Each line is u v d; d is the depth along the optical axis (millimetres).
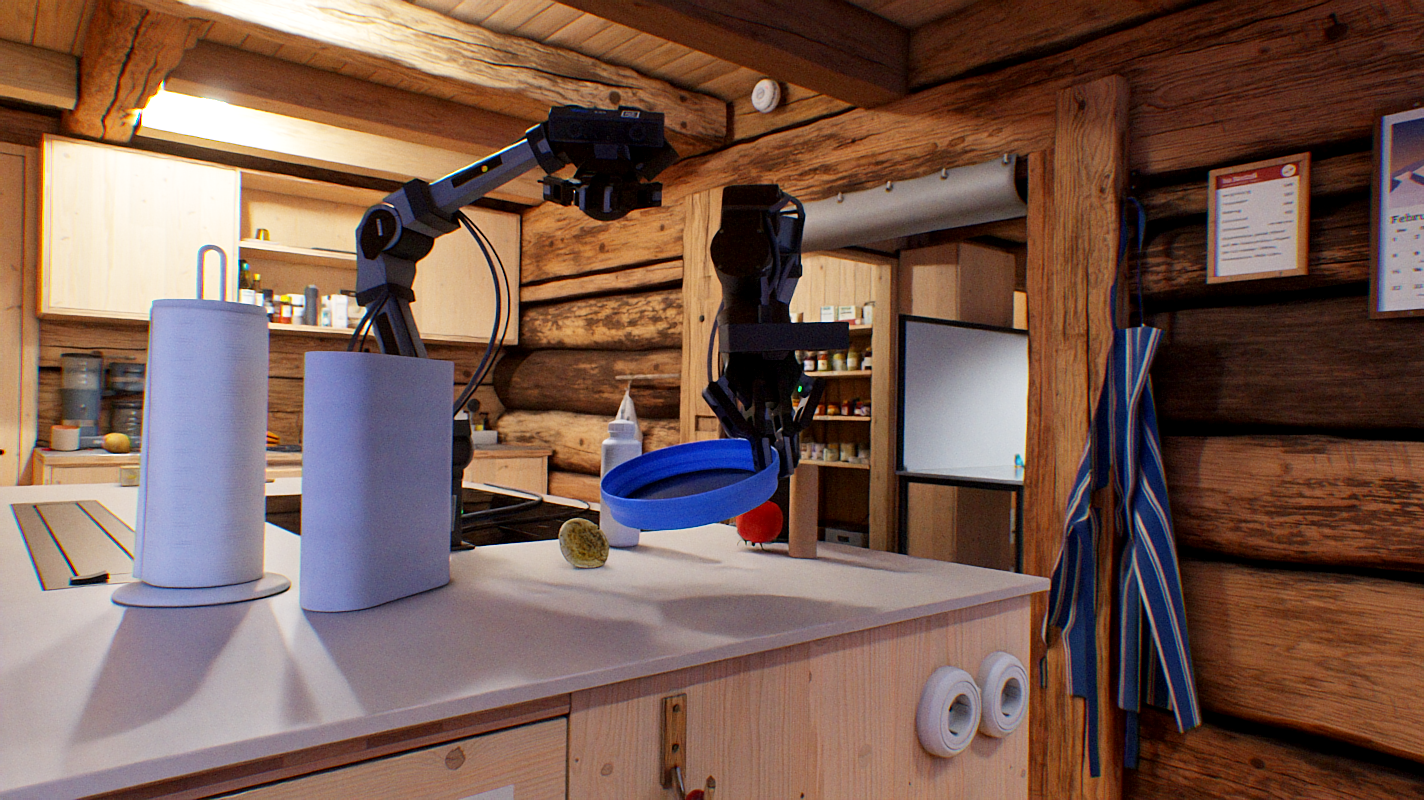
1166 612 1841
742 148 3048
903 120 2514
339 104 2936
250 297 3518
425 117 3121
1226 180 1845
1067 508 2016
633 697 646
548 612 780
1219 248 1853
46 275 3099
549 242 4046
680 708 668
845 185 2676
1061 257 2077
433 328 3980
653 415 3533
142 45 2353
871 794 815
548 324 4083
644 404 3513
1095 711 1954
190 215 3373
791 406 887
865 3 2366
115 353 3484
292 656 628
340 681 573
